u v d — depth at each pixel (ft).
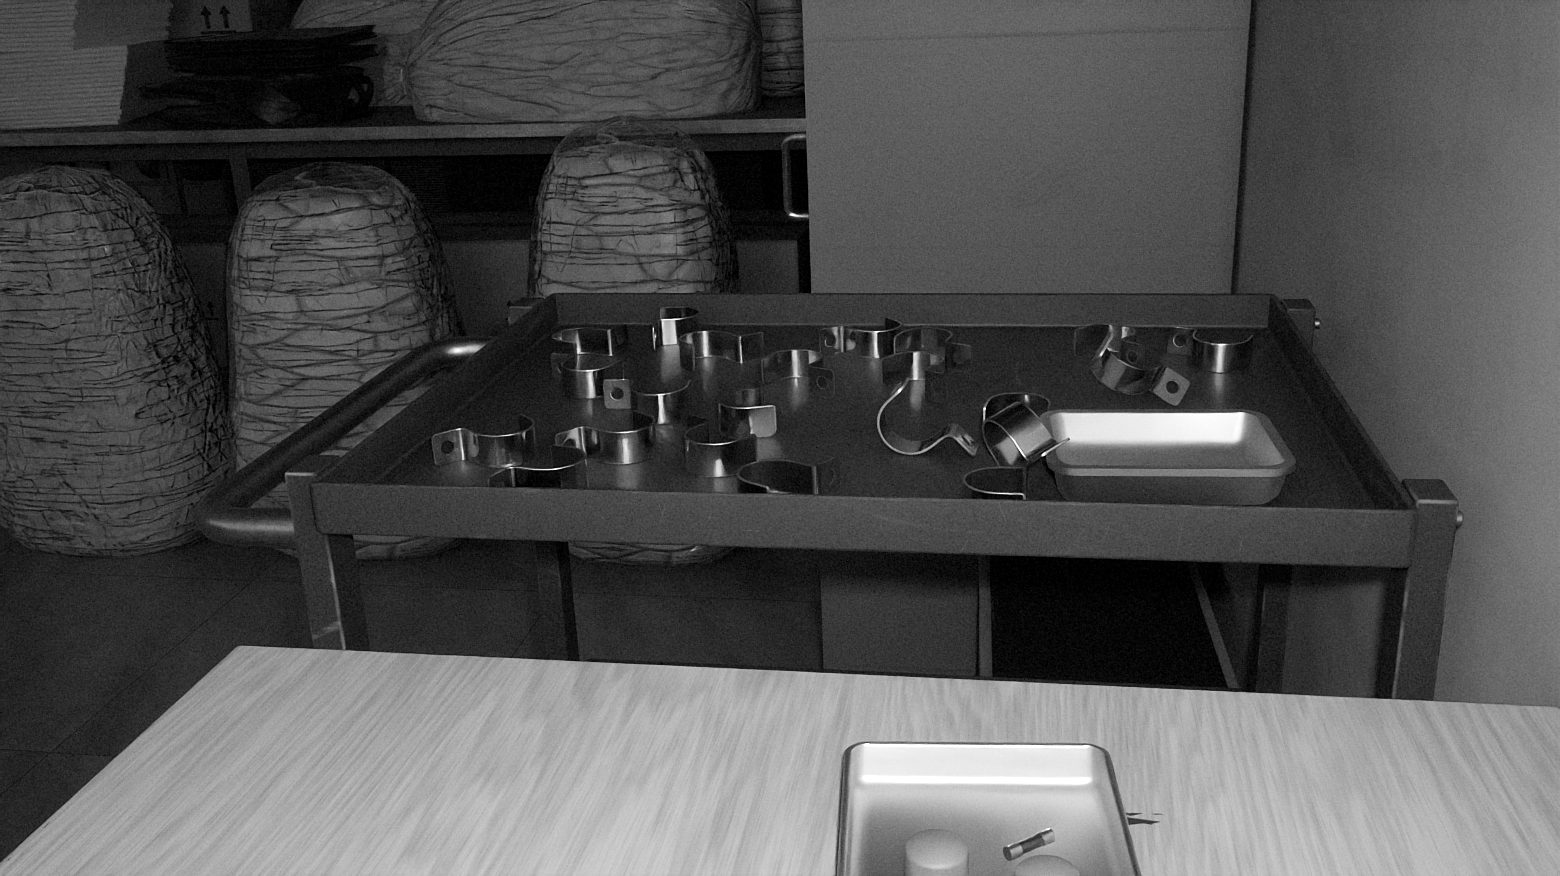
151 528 9.092
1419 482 2.270
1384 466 2.343
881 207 5.024
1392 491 2.280
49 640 8.131
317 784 1.869
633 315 3.713
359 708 2.052
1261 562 2.229
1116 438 2.669
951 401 3.021
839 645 5.646
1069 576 5.009
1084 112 4.801
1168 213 4.868
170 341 9.029
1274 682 3.621
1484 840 1.659
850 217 5.054
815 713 1.988
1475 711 1.925
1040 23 4.727
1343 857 1.640
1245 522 2.210
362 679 2.133
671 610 8.178
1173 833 1.695
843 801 1.672
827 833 1.723
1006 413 2.525
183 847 1.748
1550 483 2.003
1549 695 1.992
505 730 1.978
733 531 2.361
